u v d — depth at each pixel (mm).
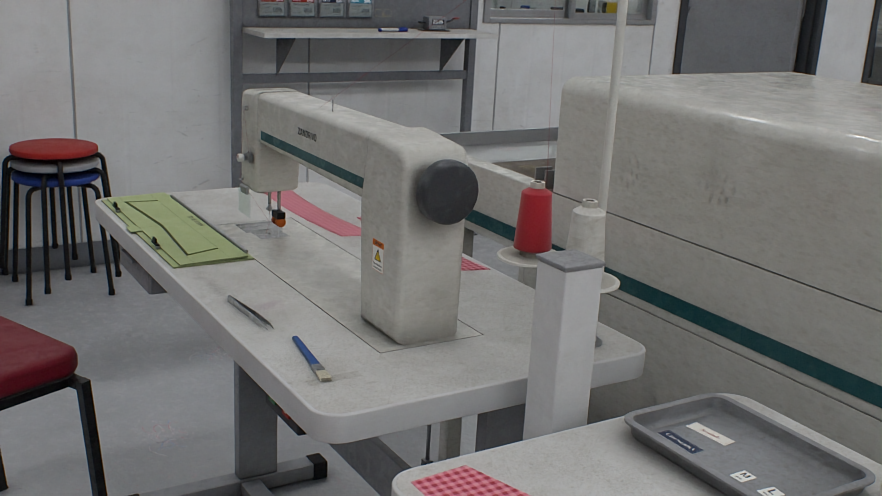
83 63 3933
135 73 4046
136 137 4120
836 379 1460
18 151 3597
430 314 1491
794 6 6081
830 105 1711
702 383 1695
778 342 1543
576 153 1913
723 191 1607
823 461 1170
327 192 2371
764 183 1535
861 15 6209
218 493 2451
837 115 1596
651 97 1740
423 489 1084
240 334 1488
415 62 4691
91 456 2135
